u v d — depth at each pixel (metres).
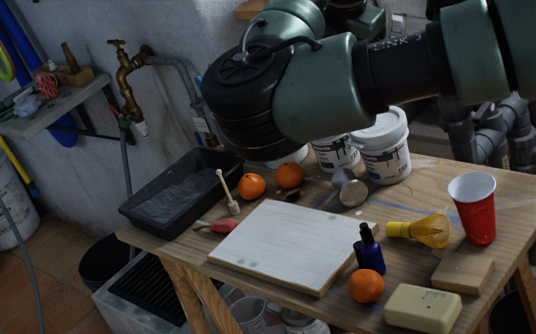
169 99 2.030
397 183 1.418
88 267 2.570
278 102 0.640
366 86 0.622
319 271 1.250
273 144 0.672
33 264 3.076
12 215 3.195
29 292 2.901
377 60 0.622
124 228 1.606
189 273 1.522
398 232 1.257
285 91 0.635
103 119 2.392
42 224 3.350
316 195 1.474
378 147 1.367
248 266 1.325
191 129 2.049
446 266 1.149
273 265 1.304
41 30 2.325
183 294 1.626
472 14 0.582
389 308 1.094
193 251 1.449
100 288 2.238
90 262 2.585
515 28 0.556
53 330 2.635
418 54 0.608
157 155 2.286
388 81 0.620
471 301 1.096
